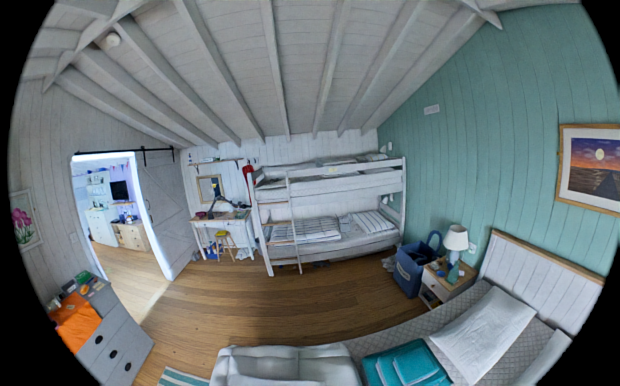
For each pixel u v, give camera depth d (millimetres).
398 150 2275
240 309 1402
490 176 920
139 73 780
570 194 284
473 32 756
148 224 1512
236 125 2089
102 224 1867
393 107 2109
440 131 1440
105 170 2117
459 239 1057
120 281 1203
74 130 558
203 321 1127
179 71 951
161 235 1703
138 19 417
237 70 1143
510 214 726
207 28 702
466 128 1116
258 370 373
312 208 2854
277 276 2028
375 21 832
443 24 767
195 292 1536
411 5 623
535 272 401
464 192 1195
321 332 1146
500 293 549
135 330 517
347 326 1189
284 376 357
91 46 312
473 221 1077
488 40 668
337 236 2226
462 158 1203
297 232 2280
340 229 2520
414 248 1749
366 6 721
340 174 2121
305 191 1994
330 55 1031
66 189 463
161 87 1029
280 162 2714
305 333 1141
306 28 875
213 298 1502
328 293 1679
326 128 2650
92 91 565
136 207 2401
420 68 1185
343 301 1530
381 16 788
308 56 1135
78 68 356
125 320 485
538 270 384
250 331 1124
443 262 1196
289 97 1669
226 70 1080
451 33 755
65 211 418
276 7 691
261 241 1970
